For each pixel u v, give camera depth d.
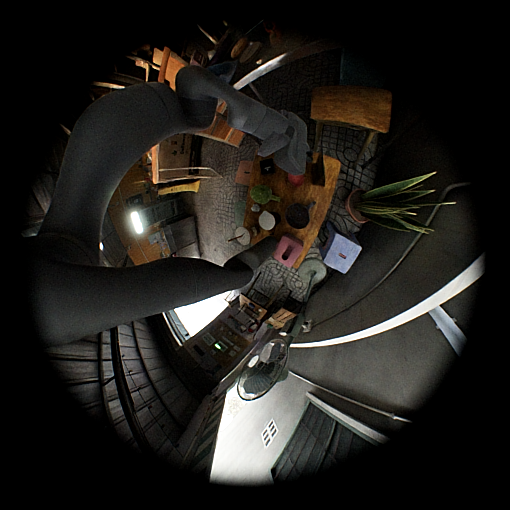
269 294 1.623
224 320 2.159
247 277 0.295
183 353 0.956
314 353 0.685
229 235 1.545
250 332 1.958
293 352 1.163
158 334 0.926
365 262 0.291
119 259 0.799
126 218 0.994
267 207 0.450
